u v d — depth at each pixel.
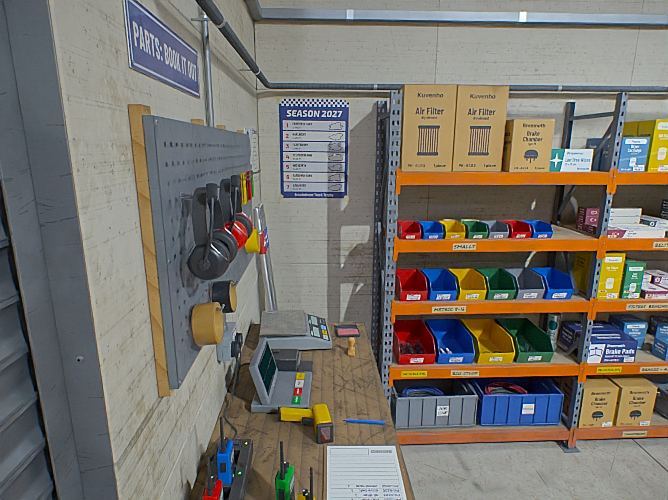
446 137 2.258
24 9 0.556
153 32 0.907
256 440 1.367
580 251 2.625
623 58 2.617
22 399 0.614
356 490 1.162
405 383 3.004
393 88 2.512
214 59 1.486
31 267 0.604
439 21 2.493
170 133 0.881
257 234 1.778
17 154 0.577
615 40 2.590
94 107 0.669
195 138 1.067
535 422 2.683
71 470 0.698
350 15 2.444
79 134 0.626
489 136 2.299
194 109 1.231
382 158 2.690
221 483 1.016
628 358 2.564
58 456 0.663
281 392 1.573
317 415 1.386
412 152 2.270
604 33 2.578
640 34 2.588
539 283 2.486
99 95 0.685
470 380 2.846
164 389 0.924
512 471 2.500
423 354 2.503
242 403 1.564
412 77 2.589
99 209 0.682
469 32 2.543
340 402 1.572
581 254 2.615
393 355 2.656
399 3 2.489
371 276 2.874
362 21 2.496
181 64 1.098
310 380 1.657
